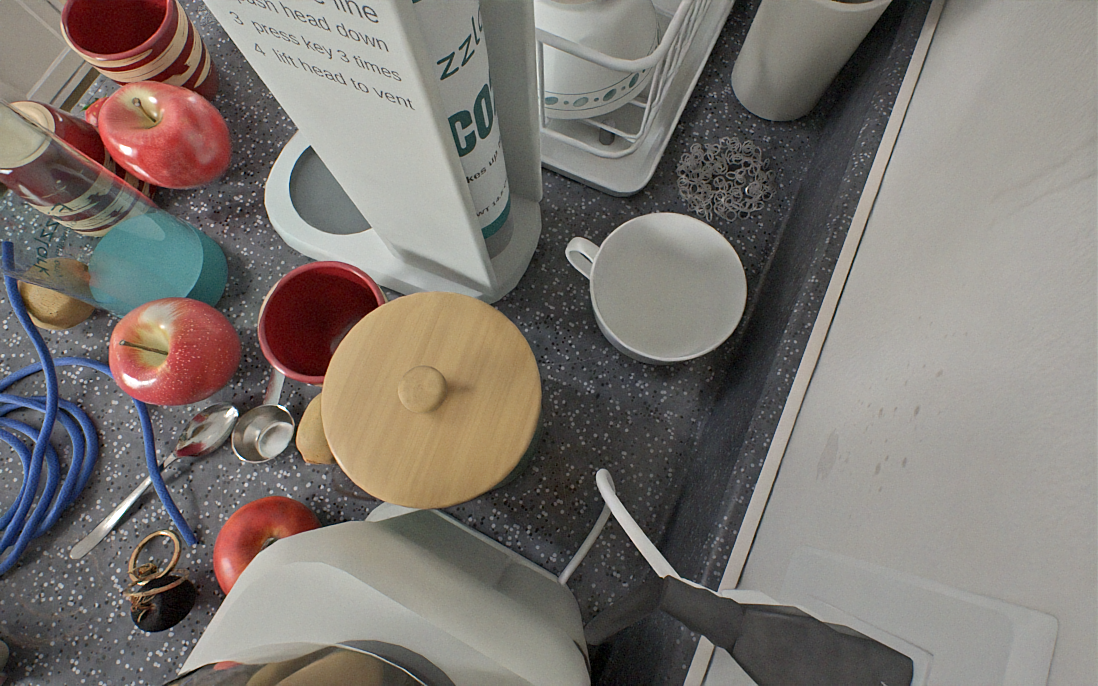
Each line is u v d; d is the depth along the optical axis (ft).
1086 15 0.634
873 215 1.019
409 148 0.718
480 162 0.912
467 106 0.773
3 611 1.175
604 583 1.194
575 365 1.313
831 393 0.854
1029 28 0.753
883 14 1.389
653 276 1.322
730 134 1.470
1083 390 0.418
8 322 1.332
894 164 1.030
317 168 1.380
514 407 0.812
